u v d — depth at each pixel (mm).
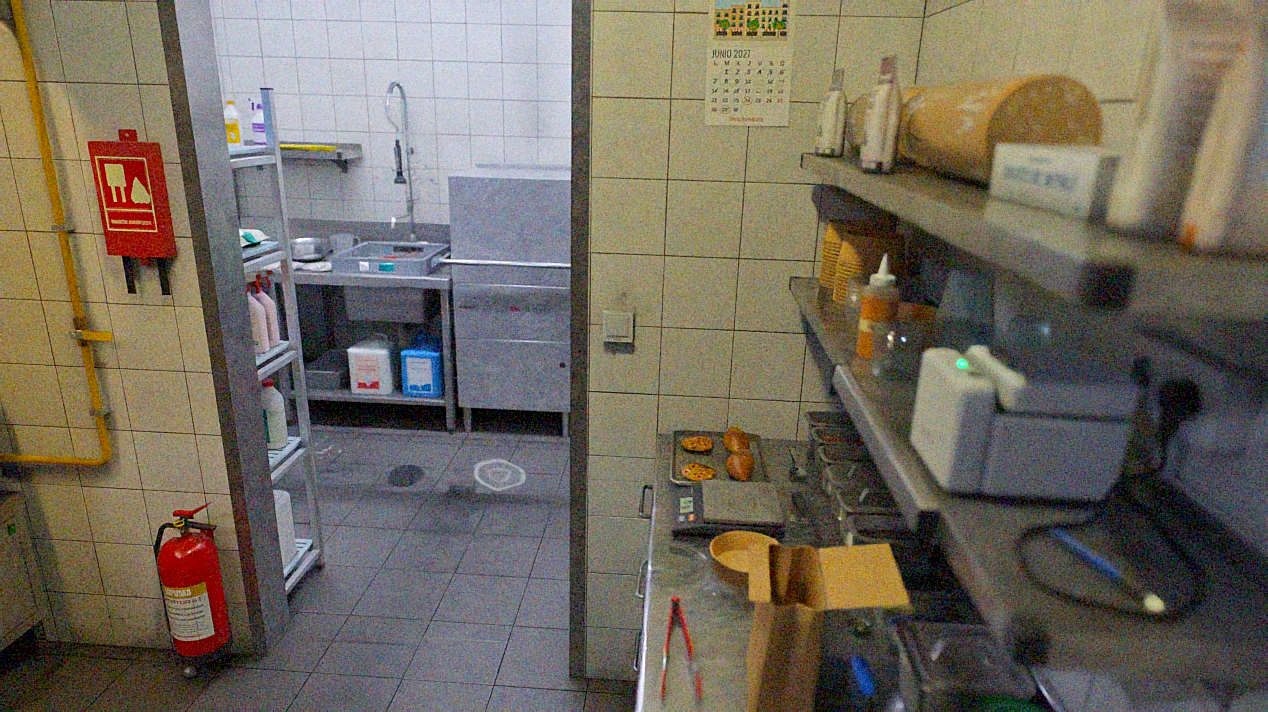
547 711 2375
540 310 4087
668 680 1241
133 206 2080
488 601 2893
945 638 1206
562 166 4398
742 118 1949
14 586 2392
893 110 1270
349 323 4906
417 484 3763
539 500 3643
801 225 2023
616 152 1997
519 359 4185
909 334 1375
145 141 2070
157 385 2293
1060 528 804
